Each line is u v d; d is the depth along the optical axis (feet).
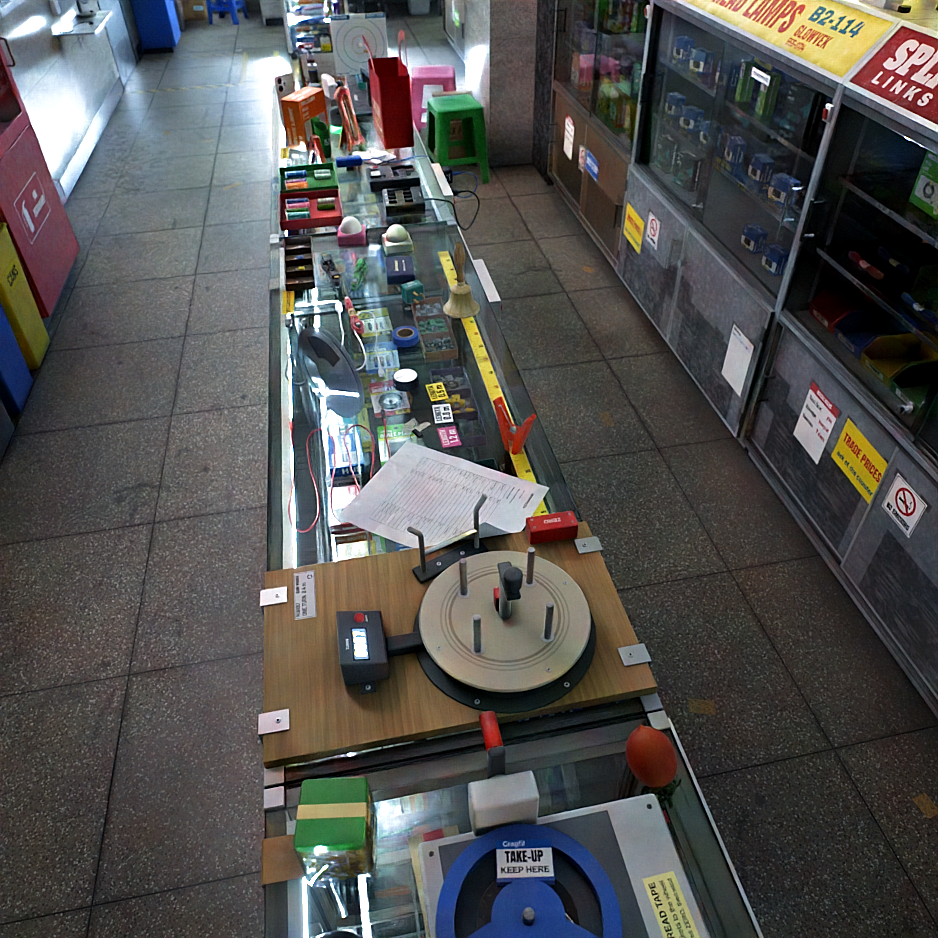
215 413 9.737
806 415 7.570
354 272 5.908
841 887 5.420
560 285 12.145
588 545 3.696
